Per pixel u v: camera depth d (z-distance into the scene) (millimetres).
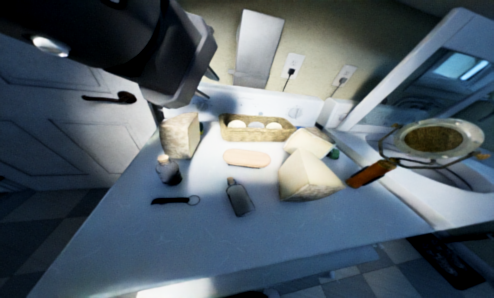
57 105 541
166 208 251
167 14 98
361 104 577
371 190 378
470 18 369
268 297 633
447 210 355
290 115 613
